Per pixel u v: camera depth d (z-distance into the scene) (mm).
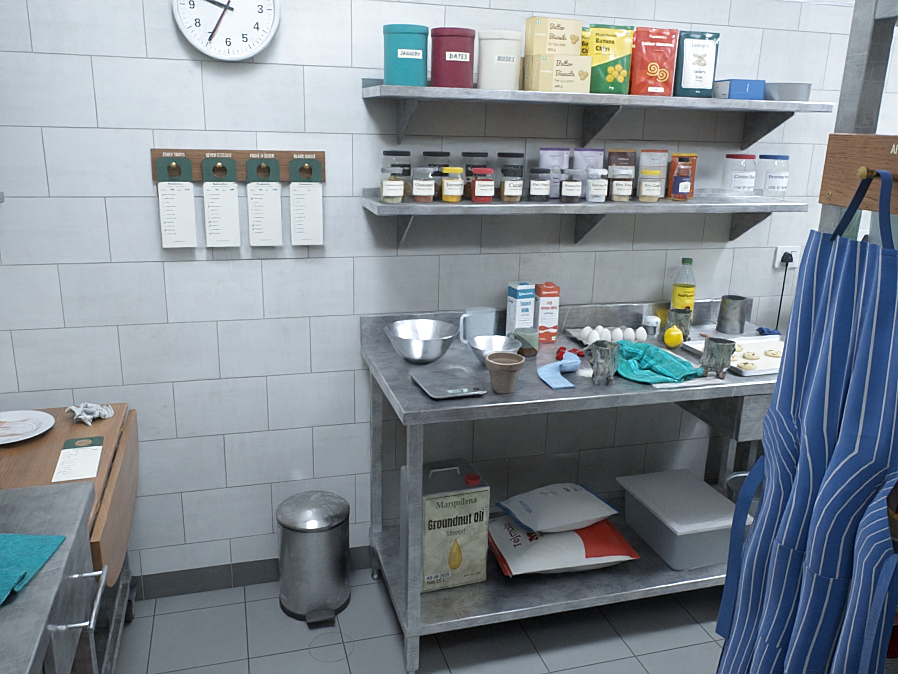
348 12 2320
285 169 2378
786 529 1073
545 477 2992
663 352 2386
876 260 918
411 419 2018
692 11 2637
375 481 2691
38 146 2182
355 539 2826
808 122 2892
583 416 2965
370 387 2614
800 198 2976
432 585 2399
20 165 2182
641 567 2576
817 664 1053
